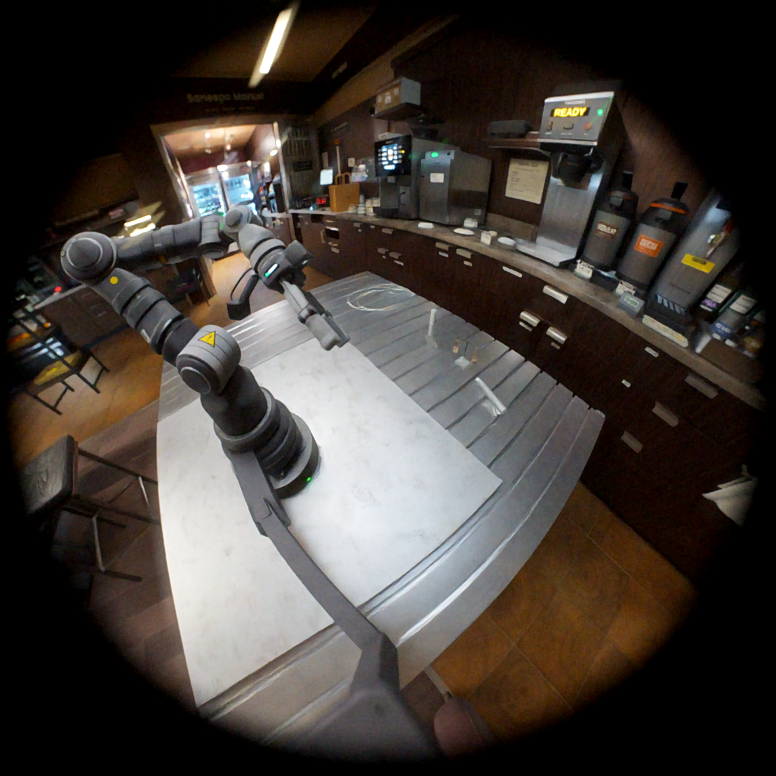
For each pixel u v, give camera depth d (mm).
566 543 816
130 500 909
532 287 835
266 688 170
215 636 197
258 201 4230
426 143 998
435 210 1192
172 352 198
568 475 389
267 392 342
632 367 597
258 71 1385
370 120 1541
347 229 1754
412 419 487
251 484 265
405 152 1005
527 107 733
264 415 312
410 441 452
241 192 4192
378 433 465
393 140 1005
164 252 184
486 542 324
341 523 344
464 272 1098
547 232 925
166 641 510
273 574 276
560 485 377
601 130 409
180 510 326
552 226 885
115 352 2073
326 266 2649
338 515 354
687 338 478
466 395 548
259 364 647
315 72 1574
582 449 425
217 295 2870
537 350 954
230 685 159
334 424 480
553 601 650
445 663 545
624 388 648
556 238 903
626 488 732
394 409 505
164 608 592
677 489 533
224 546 295
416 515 353
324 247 2455
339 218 1729
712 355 379
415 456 430
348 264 2028
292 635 215
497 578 279
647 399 577
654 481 611
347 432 467
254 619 223
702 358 401
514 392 551
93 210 1634
